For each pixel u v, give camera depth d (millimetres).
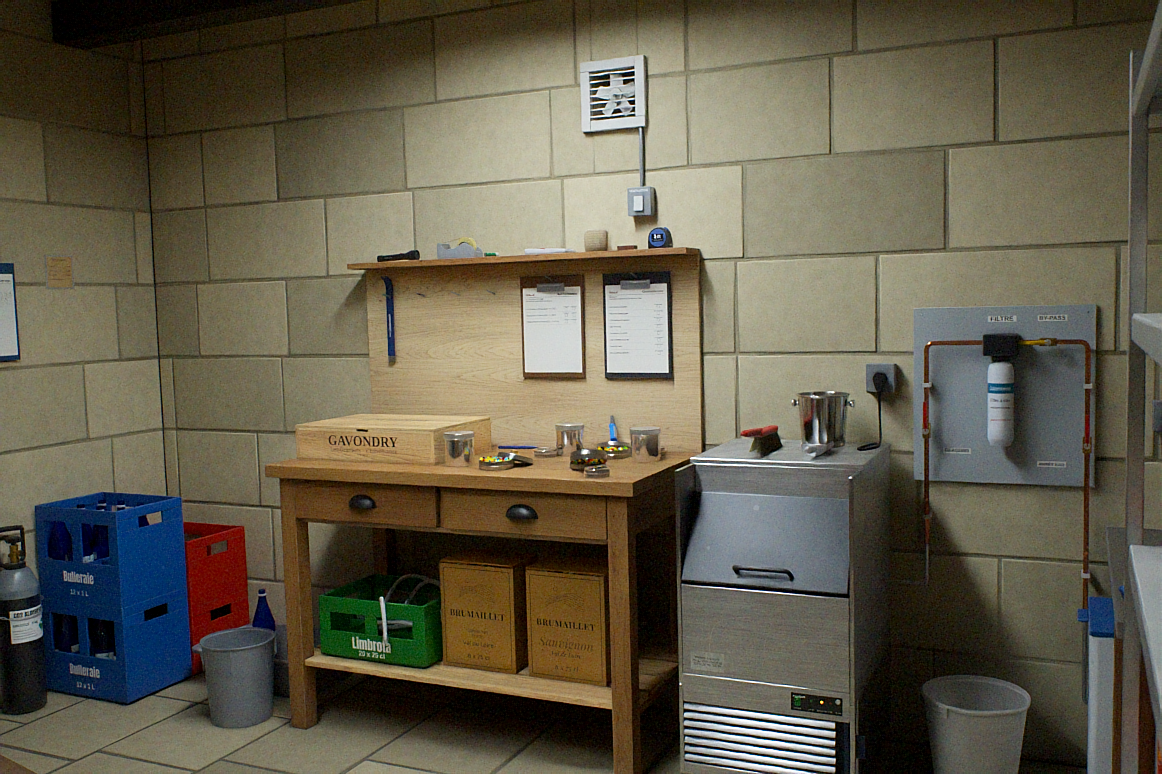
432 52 3728
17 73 3768
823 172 3207
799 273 3262
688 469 2882
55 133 3913
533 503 3049
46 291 3886
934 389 3111
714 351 3392
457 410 3773
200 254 4232
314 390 4054
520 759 3200
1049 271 2973
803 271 3256
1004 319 3017
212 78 4135
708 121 3339
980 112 3013
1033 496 3038
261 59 4031
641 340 3451
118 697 3729
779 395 3318
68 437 3976
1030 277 2995
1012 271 3013
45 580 3836
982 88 3006
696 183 3372
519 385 3663
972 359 3062
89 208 4055
